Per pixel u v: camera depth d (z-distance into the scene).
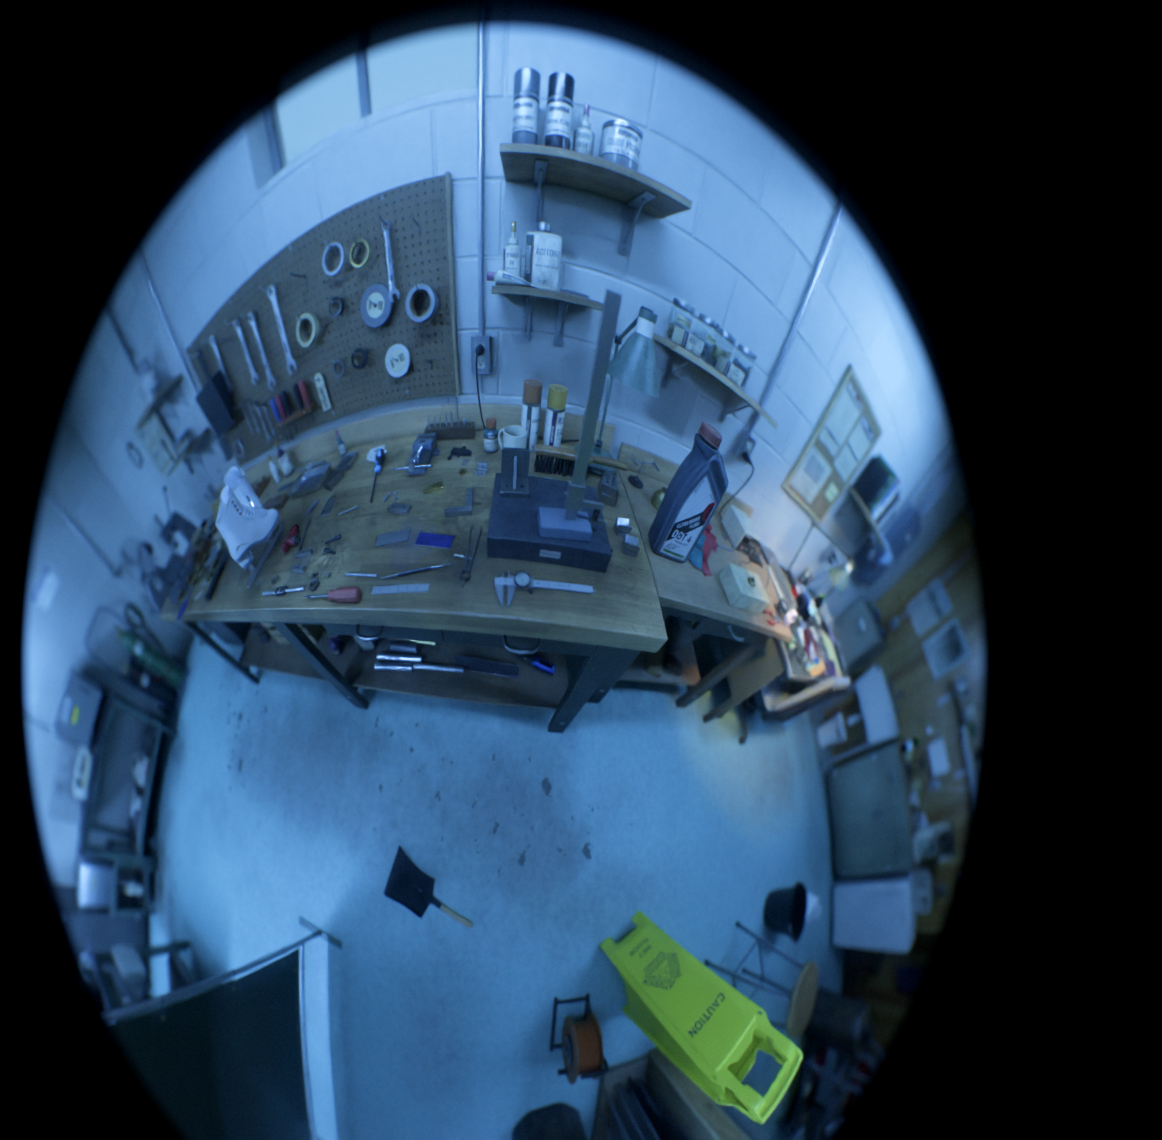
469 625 0.541
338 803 1.134
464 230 0.310
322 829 1.069
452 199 0.234
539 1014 0.788
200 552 0.635
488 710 1.374
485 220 0.290
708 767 1.253
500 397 0.746
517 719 1.361
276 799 1.083
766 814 1.090
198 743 1.094
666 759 1.282
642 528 0.728
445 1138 0.412
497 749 1.299
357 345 0.524
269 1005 0.383
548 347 0.592
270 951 0.714
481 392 0.733
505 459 0.563
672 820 1.150
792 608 0.790
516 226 0.303
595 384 0.300
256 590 0.541
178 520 0.645
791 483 0.593
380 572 0.551
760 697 1.438
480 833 1.142
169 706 1.063
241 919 0.730
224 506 0.394
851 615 0.847
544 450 0.661
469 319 0.531
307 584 0.542
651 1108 0.340
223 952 0.579
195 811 0.892
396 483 0.694
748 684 0.979
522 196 0.233
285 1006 0.459
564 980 0.860
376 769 1.224
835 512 0.526
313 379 0.566
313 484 0.687
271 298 0.265
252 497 0.505
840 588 0.482
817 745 1.243
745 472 0.697
